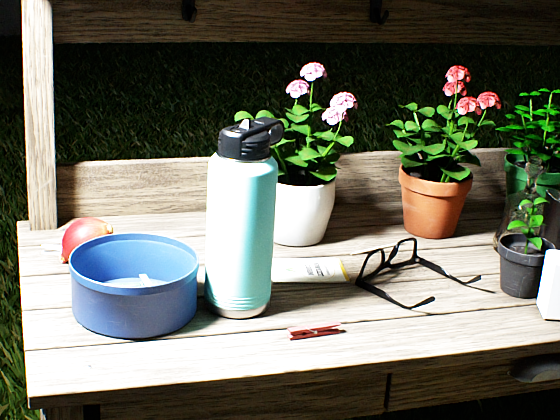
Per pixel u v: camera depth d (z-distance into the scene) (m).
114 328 1.145
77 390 1.037
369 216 1.599
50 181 1.425
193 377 1.081
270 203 1.179
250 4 1.463
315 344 1.174
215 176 1.159
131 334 1.148
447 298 1.320
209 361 1.118
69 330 1.162
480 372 1.252
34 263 1.336
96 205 1.513
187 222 1.520
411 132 1.524
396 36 1.559
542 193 1.577
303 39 1.512
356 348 1.171
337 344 1.177
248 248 1.182
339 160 1.615
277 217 1.430
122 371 1.082
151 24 1.428
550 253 1.266
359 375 1.145
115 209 1.526
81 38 1.403
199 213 1.561
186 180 1.545
